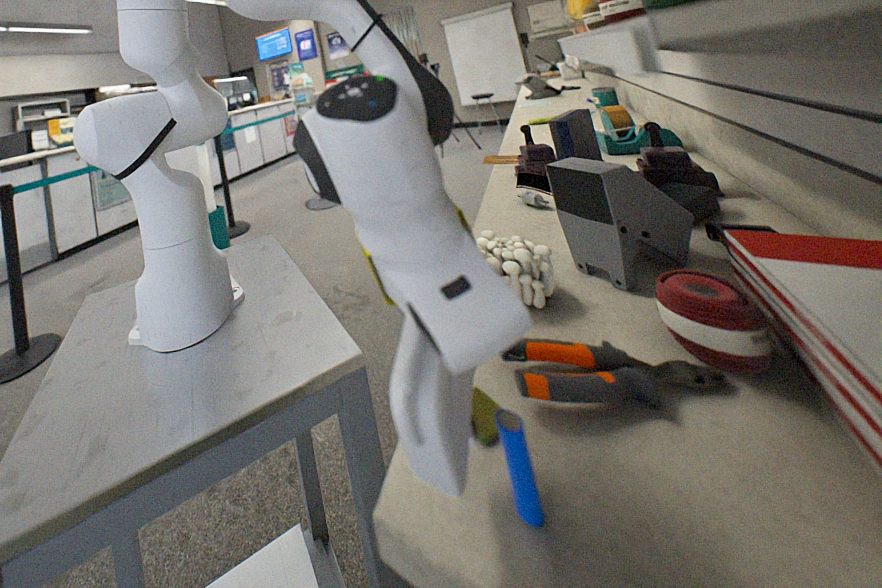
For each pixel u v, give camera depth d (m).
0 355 1.896
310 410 0.378
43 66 5.991
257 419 0.357
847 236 0.427
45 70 6.002
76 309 2.235
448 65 5.865
